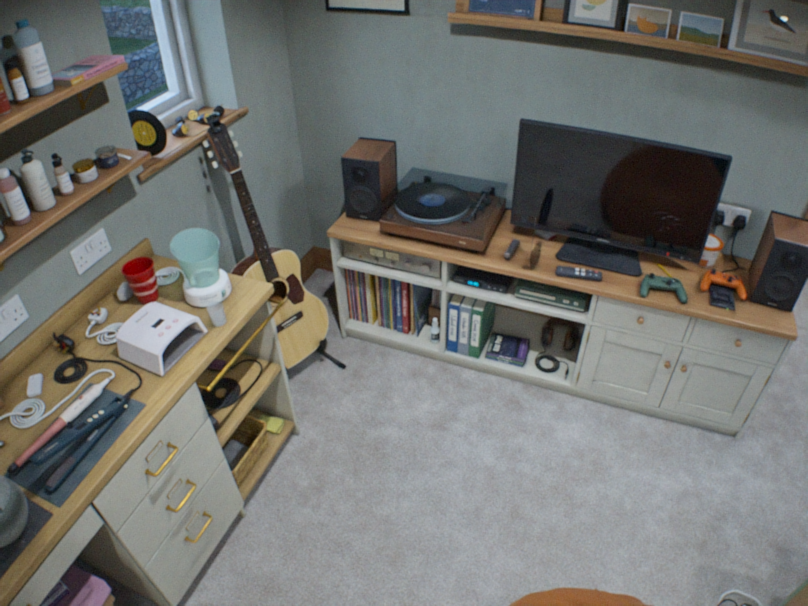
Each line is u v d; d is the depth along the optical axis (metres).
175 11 1.985
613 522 1.956
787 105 1.804
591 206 2.050
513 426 2.307
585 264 2.112
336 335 2.744
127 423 1.377
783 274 1.819
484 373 2.537
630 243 2.077
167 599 1.606
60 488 1.221
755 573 1.757
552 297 2.162
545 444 2.233
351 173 2.263
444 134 2.410
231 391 1.930
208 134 1.970
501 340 2.523
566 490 2.068
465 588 1.793
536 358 2.492
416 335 2.620
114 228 1.776
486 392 2.452
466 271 2.307
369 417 2.359
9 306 1.450
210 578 1.818
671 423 2.287
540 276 2.075
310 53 2.402
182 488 1.579
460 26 2.101
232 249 2.421
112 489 1.302
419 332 2.618
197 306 1.732
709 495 2.014
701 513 1.958
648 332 2.057
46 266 1.554
